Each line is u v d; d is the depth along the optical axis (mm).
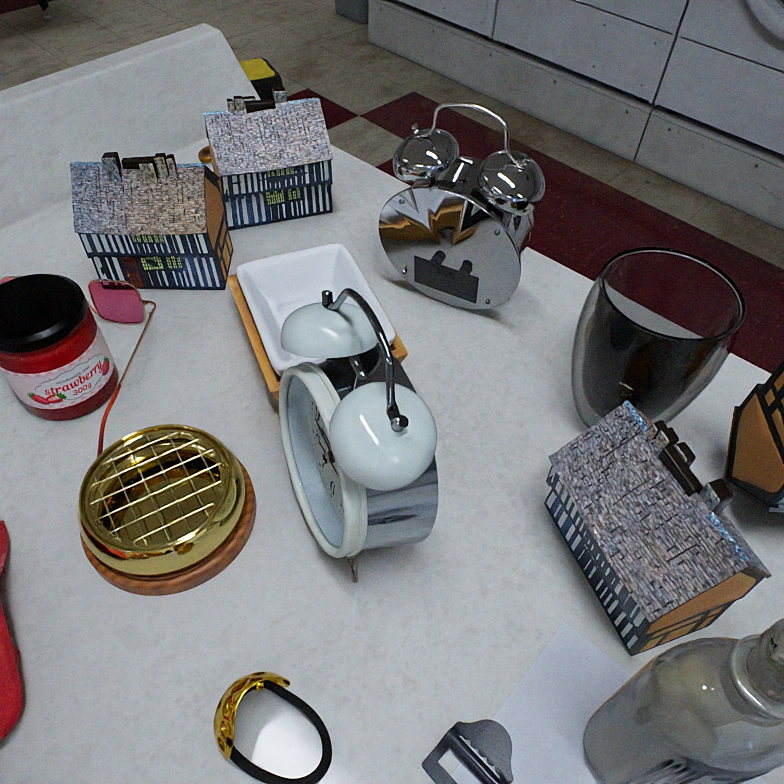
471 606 359
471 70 2556
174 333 491
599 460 332
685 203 2115
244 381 461
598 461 331
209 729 316
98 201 467
